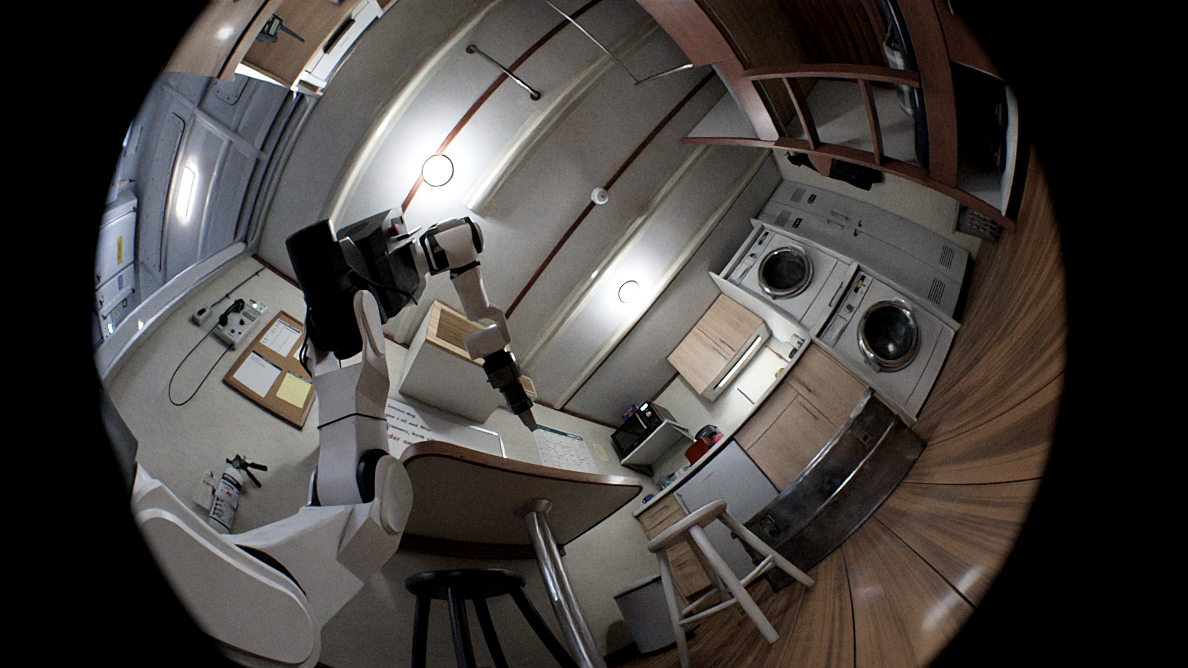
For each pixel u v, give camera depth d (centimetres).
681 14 61.1
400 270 65.3
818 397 124.6
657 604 76.1
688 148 164.3
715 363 217.0
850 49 46.3
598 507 99.7
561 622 47.1
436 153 119.6
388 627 36.7
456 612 29.2
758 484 125.7
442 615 52.9
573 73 119.8
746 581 42.3
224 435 36.2
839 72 35.2
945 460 20.1
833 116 73.2
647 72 129.3
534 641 60.2
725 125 131.9
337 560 17.2
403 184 121.3
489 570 40.0
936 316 72.4
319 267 36.9
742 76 69.3
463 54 95.7
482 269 161.7
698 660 34.4
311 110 74.5
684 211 188.4
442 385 138.4
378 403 46.2
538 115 127.7
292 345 89.5
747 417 151.7
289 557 10.6
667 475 208.4
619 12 102.0
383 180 115.5
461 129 118.5
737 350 206.7
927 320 77.3
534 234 162.5
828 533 54.4
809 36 61.8
